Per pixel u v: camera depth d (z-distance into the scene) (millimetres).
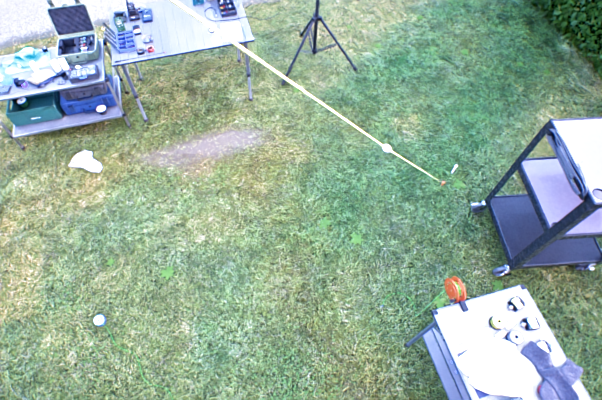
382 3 4643
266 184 3375
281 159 3513
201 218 3217
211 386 2592
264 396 2561
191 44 3201
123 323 2794
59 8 3158
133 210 3248
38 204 3277
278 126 3702
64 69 3218
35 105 3554
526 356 2006
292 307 2856
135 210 3251
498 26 4423
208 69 4083
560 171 2645
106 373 2629
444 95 3890
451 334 2067
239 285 2934
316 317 2813
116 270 2992
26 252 3062
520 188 3363
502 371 1962
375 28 4415
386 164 3488
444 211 3253
